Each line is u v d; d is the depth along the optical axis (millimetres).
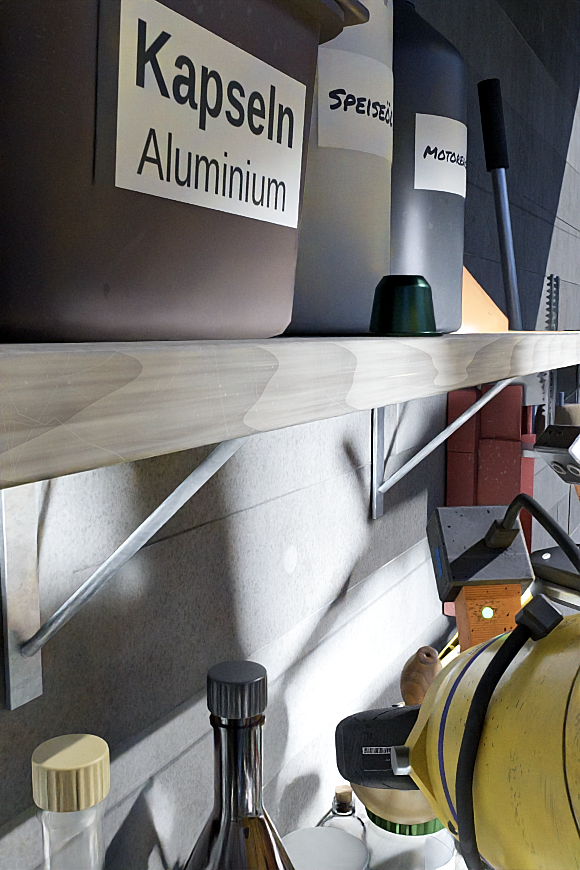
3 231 195
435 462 1135
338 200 418
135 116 211
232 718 453
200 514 632
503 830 260
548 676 242
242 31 248
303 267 417
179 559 611
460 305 577
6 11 185
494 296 1363
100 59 197
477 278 1268
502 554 412
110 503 538
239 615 692
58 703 506
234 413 195
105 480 533
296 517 774
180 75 225
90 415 151
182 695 624
